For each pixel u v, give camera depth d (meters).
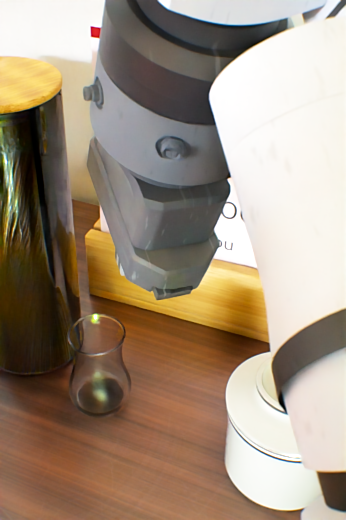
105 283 0.720
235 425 0.495
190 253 0.354
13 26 0.794
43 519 0.517
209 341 0.684
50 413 0.602
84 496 0.534
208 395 0.625
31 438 0.579
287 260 0.187
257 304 0.657
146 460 0.564
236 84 0.198
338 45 0.186
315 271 0.179
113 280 0.712
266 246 0.195
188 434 0.587
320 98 0.183
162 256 0.349
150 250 0.349
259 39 0.260
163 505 0.530
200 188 0.330
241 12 0.242
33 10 0.771
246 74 0.195
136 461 0.563
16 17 0.785
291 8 0.249
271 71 0.189
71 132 0.854
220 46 0.254
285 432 0.481
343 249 0.176
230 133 0.205
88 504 0.529
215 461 0.565
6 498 0.531
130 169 0.306
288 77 0.187
